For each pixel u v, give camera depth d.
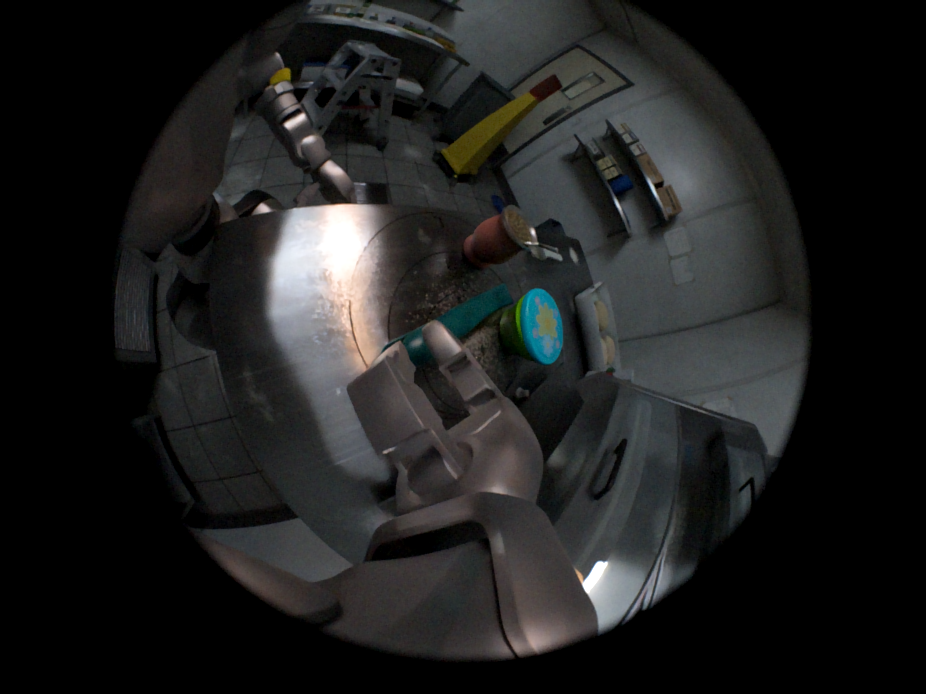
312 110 0.566
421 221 0.307
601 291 0.858
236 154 0.433
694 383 0.494
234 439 0.365
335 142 0.937
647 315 1.268
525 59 0.974
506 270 0.421
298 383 0.160
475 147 1.277
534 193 1.841
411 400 0.072
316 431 0.158
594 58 0.565
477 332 0.333
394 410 0.068
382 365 0.077
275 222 0.163
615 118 0.887
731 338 0.452
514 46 0.786
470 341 0.320
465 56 0.950
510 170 1.956
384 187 1.156
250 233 0.140
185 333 0.097
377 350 0.228
